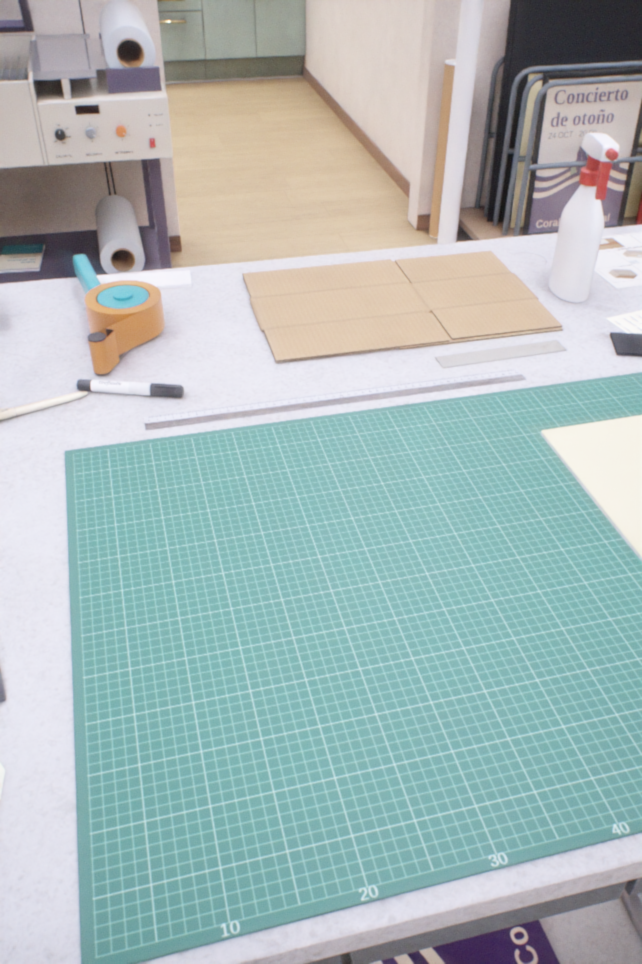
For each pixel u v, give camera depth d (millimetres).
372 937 605
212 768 688
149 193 3291
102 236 2993
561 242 1315
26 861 630
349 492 963
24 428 1058
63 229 3470
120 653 779
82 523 917
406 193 4165
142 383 1113
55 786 678
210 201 4084
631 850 642
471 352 1213
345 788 676
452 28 3359
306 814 658
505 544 899
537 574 865
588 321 1293
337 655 780
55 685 754
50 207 3405
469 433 1056
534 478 987
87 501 946
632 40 3402
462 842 642
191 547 890
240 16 5528
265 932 593
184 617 814
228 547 890
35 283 1370
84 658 774
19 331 1248
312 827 650
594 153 1218
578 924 1262
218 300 1333
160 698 741
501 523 925
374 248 3683
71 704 738
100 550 885
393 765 692
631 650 789
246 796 669
